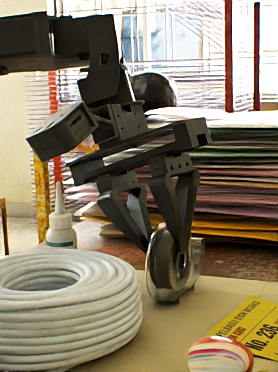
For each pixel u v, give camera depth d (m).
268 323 0.552
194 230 0.872
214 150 0.879
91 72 0.584
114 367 0.487
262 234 0.839
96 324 0.476
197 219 0.903
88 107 0.598
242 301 0.615
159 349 0.516
